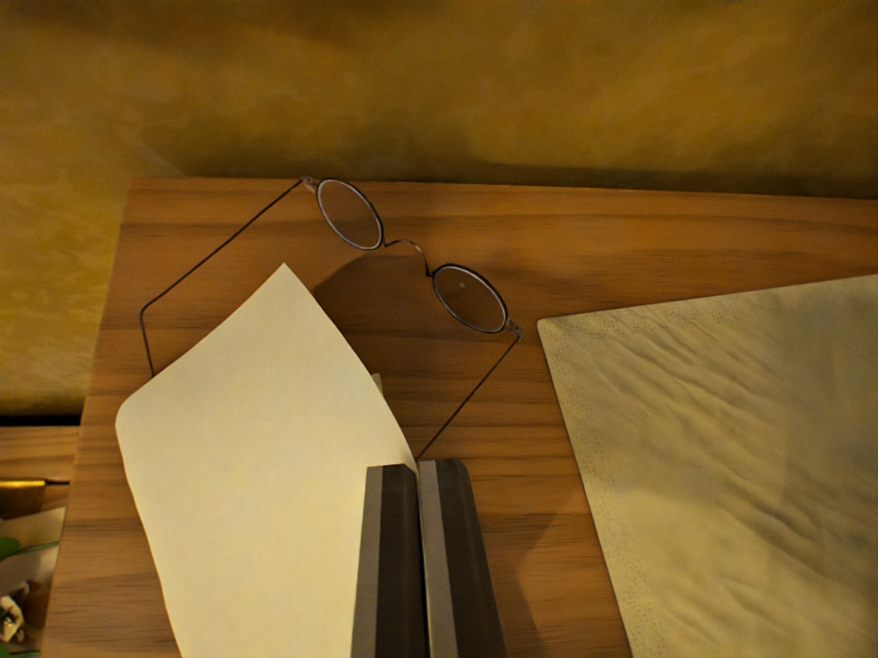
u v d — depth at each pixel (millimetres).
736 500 243
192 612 167
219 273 262
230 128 286
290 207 281
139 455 201
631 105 286
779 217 314
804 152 323
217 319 253
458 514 97
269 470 159
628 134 304
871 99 288
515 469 240
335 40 245
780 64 267
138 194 275
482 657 70
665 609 222
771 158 326
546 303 275
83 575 206
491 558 224
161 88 261
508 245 286
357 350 254
